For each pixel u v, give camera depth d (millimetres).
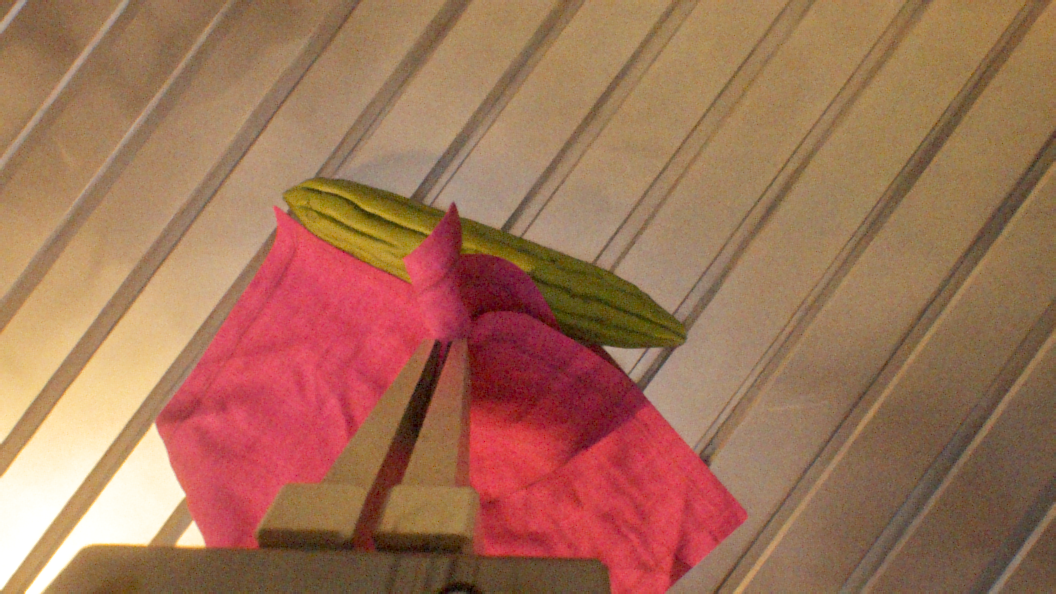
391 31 233
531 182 227
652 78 227
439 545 76
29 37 239
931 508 215
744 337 221
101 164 235
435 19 233
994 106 220
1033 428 215
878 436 217
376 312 226
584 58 228
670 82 226
